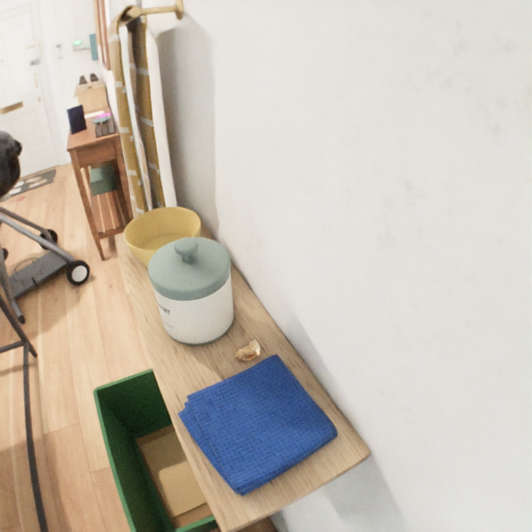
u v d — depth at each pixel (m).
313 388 0.345
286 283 0.358
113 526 0.951
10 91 2.781
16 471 1.043
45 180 3.277
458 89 0.121
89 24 2.809
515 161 0.109
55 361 1.518
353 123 0.194
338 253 0.255
